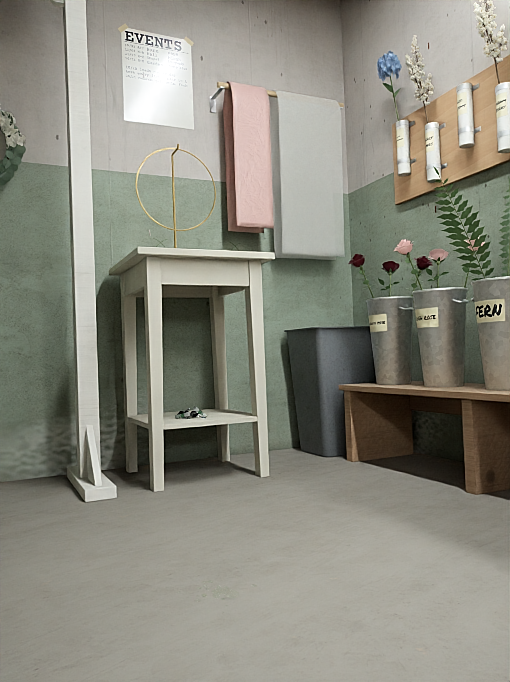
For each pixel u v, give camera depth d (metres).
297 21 2.568
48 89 2.118
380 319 2.053
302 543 1.232
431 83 2.143
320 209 2.580
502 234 1.865
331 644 0.804
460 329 1.818
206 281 1.865
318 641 0.813
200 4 2.379
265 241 2.461
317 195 2.577
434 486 1.699
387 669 0.737
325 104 2.487
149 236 2.253
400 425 2.213
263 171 2.305
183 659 0.779
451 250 2.069
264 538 1.275
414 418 2.269
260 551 1.192
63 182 2.127
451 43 2.049
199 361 2.318
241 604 0.943
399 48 2.301
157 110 2.284
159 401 1.780
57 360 2.094
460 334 1.819
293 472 1.971
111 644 0.828
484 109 1.896
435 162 2.054
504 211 1.821
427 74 2.161
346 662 0.756
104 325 2.168
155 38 2.293
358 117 2.560
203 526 1.383
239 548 1.216
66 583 1.062
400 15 2.292
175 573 1.089
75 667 0.770
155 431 1.771
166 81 2.305
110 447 2.160
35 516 1.534
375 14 2.435
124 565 1.142
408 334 2.056
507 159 1.817
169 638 0.838
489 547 1.168
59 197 2.119
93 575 1.096
